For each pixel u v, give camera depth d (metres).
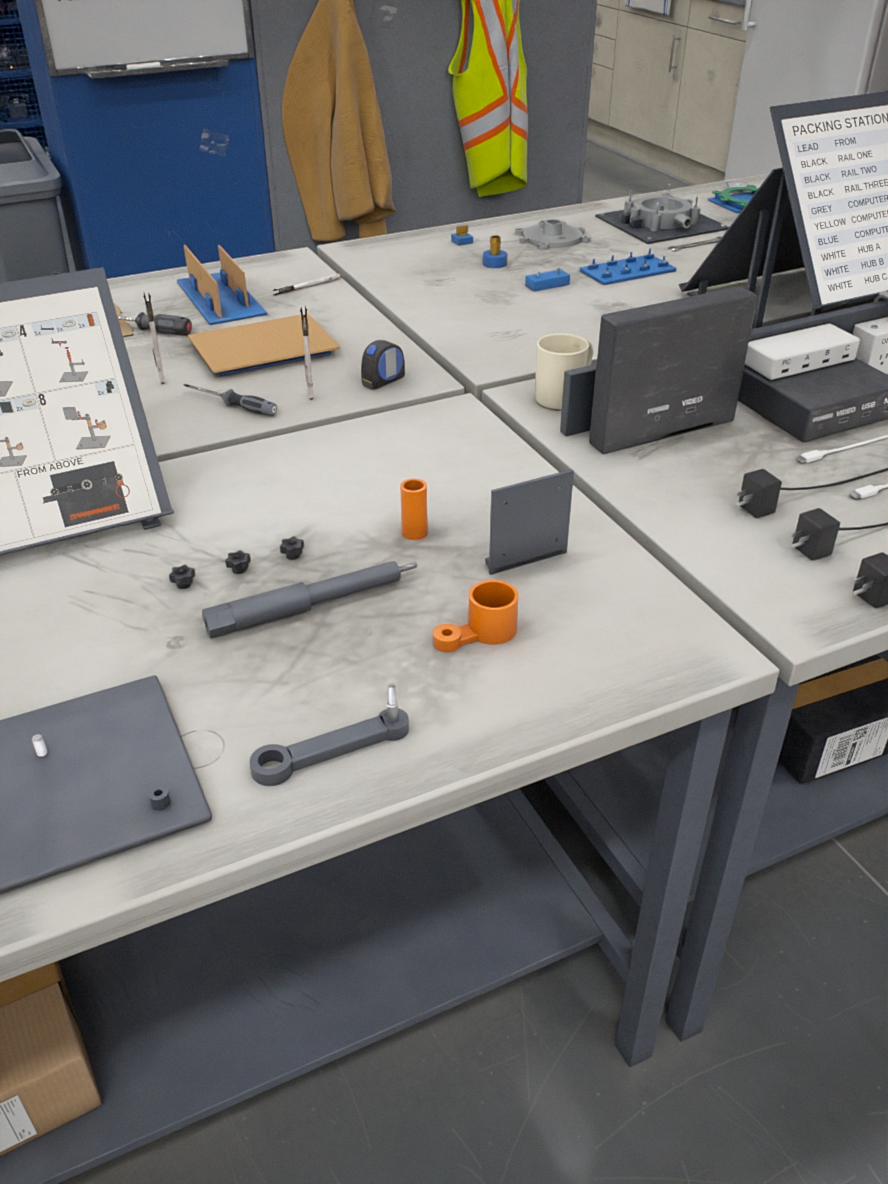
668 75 5.330
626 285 2.041
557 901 1.684
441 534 1.350
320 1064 1.483
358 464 1.494
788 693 1.246
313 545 1.331
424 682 1.123
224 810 0.982
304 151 3.382
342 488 1.441
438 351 1.801
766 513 1.378
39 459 1.312
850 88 4.139
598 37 5.767
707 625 1.199
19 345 1.304
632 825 1.809
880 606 1.222
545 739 1.055
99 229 3.248
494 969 1.587
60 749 1.029
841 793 1.865
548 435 1.560
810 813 1.829
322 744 1.028
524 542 1.273
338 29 3.113
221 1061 1.473
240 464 1.495
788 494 1.425
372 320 1.908
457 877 1.723
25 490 1.306
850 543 1.330
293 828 0.964
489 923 1.652
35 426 1.310
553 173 3.828
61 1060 1.339
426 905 1.679
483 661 1.151
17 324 1.304
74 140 3.080
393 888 1.706
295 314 1.932
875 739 1.889
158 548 1.327
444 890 1.702
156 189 3.256
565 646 1.170
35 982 1.427
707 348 1.485
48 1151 1.375
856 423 1.566
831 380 1.580
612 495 1.424
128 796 0.980
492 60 3.352
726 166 4.895
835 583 1.263
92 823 0.955
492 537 1.245
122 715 1.067
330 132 3.309
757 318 1.847
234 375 1.727
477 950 1.613
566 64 3.617
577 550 1.320
